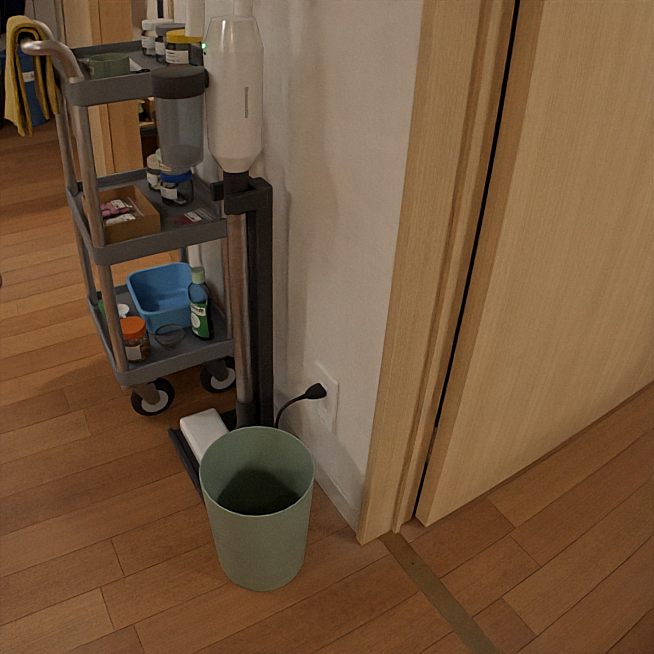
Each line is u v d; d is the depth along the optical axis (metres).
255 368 1.073
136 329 1.145
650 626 0.853
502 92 0.750
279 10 0.805
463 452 0.944
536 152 0.662
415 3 0.564
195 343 1.242
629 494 1.097
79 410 1.243
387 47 0.621
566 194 0.740
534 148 0.657
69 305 1.583
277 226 0.989
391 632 0.855
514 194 0.677
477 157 0.663
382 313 0.767
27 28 0.812
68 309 1.567
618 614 0.874
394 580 0.939
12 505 1.008
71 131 2.888
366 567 0.960
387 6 0.602
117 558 0.940
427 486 0.985
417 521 1.048
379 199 0.709
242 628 0.850
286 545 0.843
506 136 0.651
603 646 0.827
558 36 0.589
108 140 2.086
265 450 0.944
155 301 1.364
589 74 0.649
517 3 0.688
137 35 3.306
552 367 0.976
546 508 1.073
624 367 1.205
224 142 0.792
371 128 0.687
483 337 0.794
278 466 0.957
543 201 0.717
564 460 1.181
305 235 0.906
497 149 0.669
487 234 0.719
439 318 0.760
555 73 0.615
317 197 0.843
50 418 1.213
